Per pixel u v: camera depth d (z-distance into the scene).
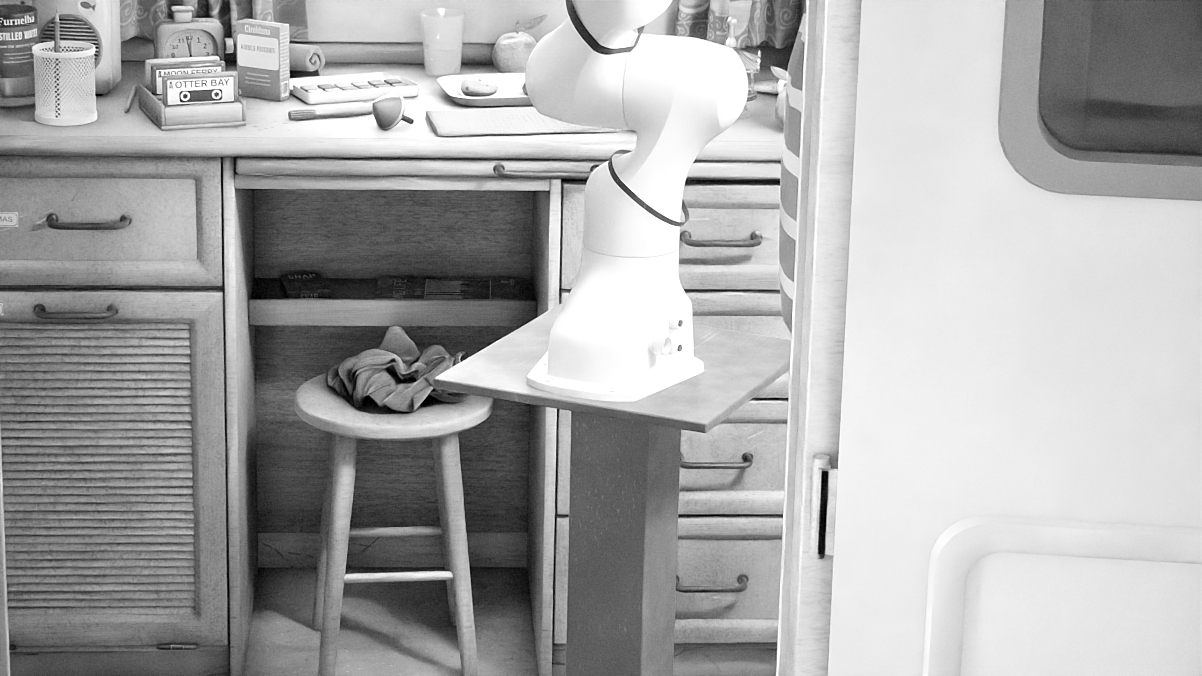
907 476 2.110
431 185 3.831
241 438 3.999
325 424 3.960
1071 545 2.105
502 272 4.362
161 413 3.909
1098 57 2.106
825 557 2.201
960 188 2.044
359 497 4.453
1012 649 2.140
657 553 3.434
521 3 4.221
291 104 3.978
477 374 3.331
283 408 4.402
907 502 2.116
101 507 3.940
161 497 3.943
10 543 3.950
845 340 2.085
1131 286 2.051
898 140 2.038
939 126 2.032
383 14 4.212
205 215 3.820
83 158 3.787
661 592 3.465
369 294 4.269
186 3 4.150
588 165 3.821
